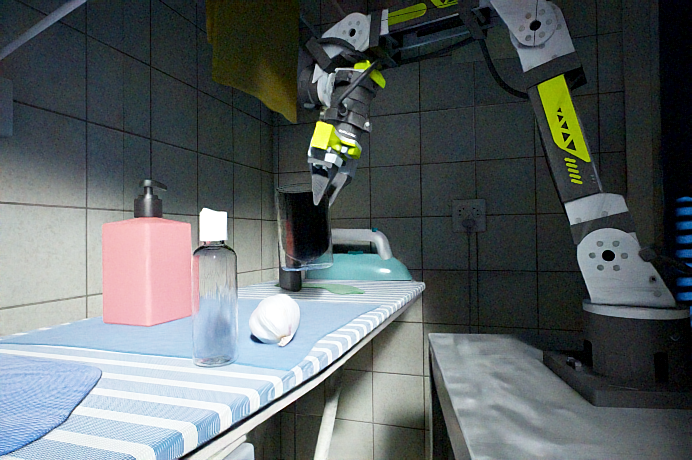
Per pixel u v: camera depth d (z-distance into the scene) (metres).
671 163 2.407
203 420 0.261
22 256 0.651
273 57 0.843
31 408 0.267
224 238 0.373
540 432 0.348
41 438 0.237
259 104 1.324
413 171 1.260
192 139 1.025
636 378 0.421
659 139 1.063
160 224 0.544
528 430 0.352
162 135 0.932
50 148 0.695
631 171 1.079
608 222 0.449
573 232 0.467
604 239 0.448
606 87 1.108
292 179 1.381
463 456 0.363
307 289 0.898
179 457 0.242
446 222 1.229
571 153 0.466
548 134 0.480
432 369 0.657
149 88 0.898
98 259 0.776
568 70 0.468
